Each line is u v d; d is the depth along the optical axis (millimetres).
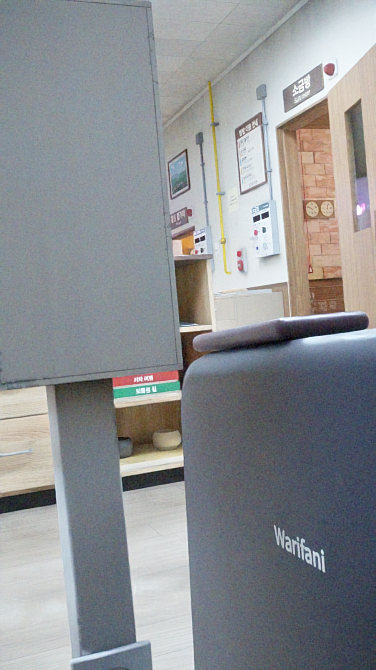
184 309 3013
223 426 752
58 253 609
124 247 632
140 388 2719
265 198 5084
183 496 2498
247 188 5327
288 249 4844
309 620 608
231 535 759
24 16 598
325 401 549
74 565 660
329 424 547
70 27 613
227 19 4572
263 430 660
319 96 4286
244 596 741
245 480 710
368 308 3749
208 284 2731
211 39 4886
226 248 5820
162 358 646
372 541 505
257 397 665
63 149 611
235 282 5716
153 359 642
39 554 1987
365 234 3695
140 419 3037
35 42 602
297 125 4711
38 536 2162
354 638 540
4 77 592
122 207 631
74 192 615
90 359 620
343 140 3885
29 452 2416
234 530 750
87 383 665
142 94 638
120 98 630
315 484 576
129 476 2651
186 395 854
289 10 4509
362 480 510
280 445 629
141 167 638
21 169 597
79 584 662
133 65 635
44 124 605
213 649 848
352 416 515
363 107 3560
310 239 5728
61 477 665
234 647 782
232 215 5647
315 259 5736
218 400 758
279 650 671
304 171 5700
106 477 672
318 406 560
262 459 668
